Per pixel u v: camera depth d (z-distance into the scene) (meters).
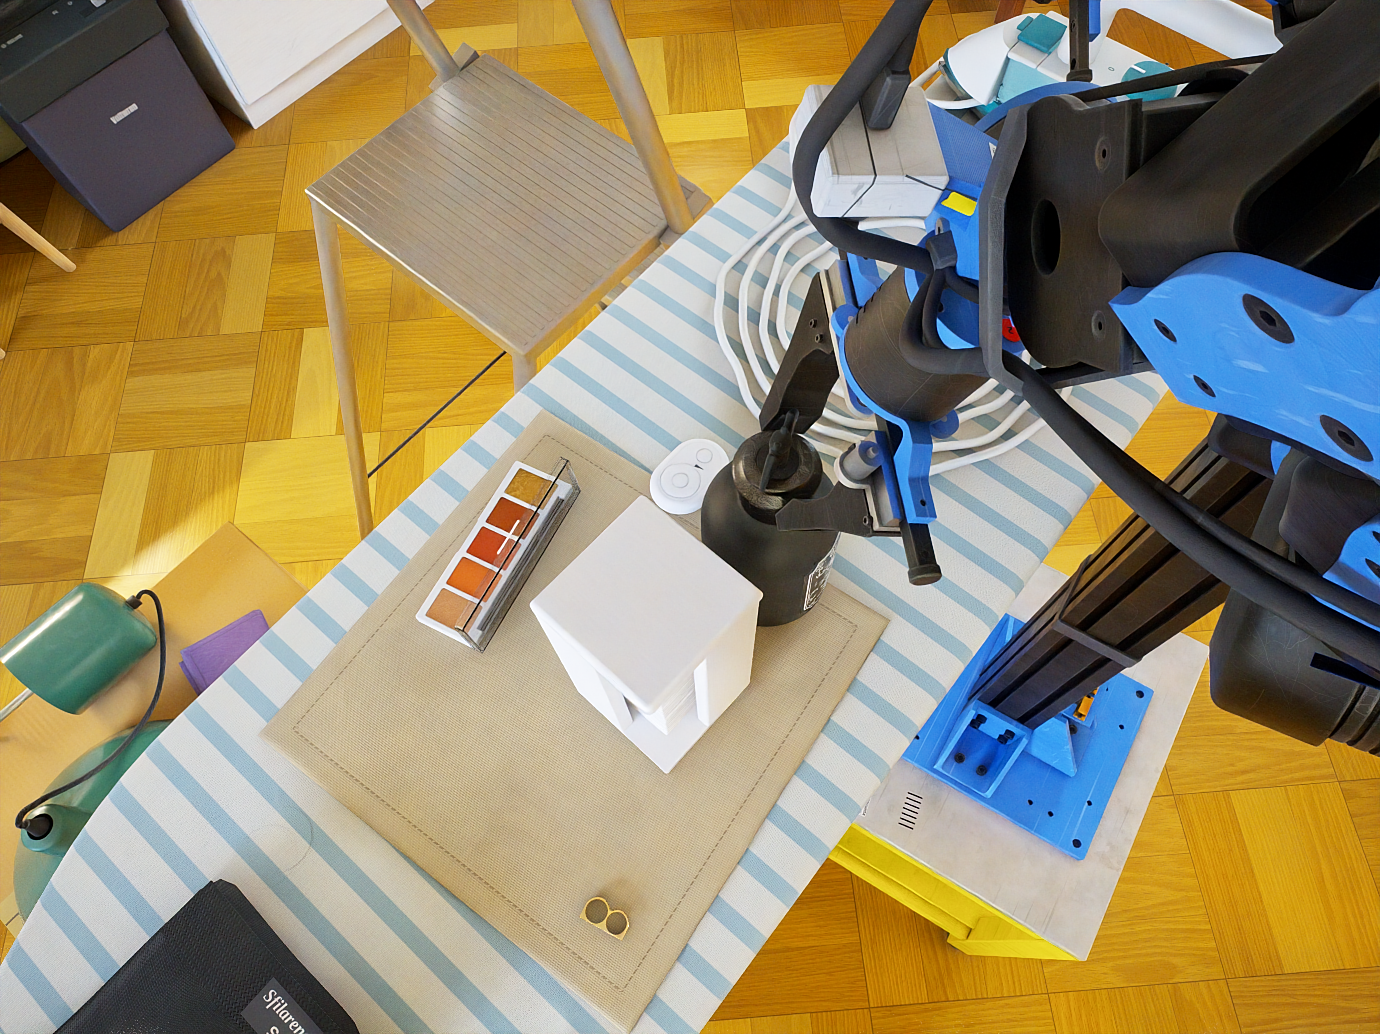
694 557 0.420
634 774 0.537
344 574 0.597
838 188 0.250
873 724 0.546
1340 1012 1.259
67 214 1.936
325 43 1.975
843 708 0.551
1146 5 0.626
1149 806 1.378
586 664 0.424
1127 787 0.937
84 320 1.819
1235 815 1.369
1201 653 0.992
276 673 0.571
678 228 0.856
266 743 0.553
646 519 0.429
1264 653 0.268
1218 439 0.386
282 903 0.515
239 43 1.831
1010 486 0.609
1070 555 1.549
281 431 1.698
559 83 2.054
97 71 1.685
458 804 0.533
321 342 1.779
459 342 1.769
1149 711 0.968
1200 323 0.157
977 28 2.087
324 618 0.585
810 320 0.423
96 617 1.013
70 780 0.970
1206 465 0.494
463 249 0.860
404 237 0.867
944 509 0.603
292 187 1.949
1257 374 0.153
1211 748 1.410
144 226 1.916
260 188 1.950
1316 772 1.391
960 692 0.972
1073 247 0.211
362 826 0.531
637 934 0.501
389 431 1.691
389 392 1.726
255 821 0.534
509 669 0.566
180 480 1.661
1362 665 0.236
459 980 0.496
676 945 0.498
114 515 1.636
